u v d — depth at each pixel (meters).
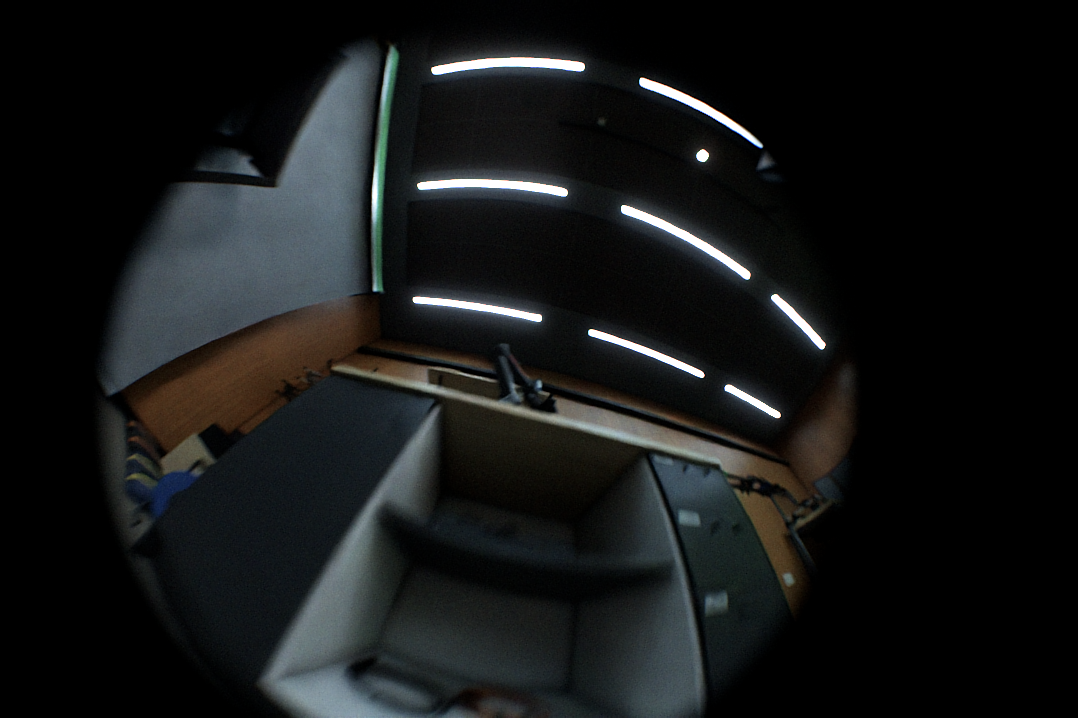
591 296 1.842
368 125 0.788
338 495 0.349
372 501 0.374
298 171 0.631
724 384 1.709
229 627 0.097
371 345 2.520
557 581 0.414
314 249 1.093
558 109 0.768
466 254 1.922
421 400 0.644
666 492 0.422
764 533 0.643
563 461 0.678
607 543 0.579
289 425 0.469
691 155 0.599
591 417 1.726
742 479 0.584
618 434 0.583
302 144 0.520
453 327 2.439
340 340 2.016
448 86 0.733
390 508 0.384
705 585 0.208
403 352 2.398
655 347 1.867
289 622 0.151
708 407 1.958
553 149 1.061
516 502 0.897
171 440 0.527
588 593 0.478
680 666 0.124
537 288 1.962
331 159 0.768
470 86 0.724
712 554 0.259
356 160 0.947
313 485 0.351
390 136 1.137
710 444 1.584
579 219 1.431
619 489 0.632
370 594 0.374
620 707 0.149
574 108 0.721
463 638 0.477
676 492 0.420
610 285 1.712
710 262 1.124
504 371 0.802
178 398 0.565
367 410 0.572
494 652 0.442
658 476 0.471
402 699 0.177
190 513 0.188
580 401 1.932
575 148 0.999
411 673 0.308
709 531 0.309
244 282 0.708
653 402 2.194
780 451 1.486
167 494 0.207
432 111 0.946
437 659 0.407
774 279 0.795
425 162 1.347
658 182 0.927
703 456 0.524
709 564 0.242
